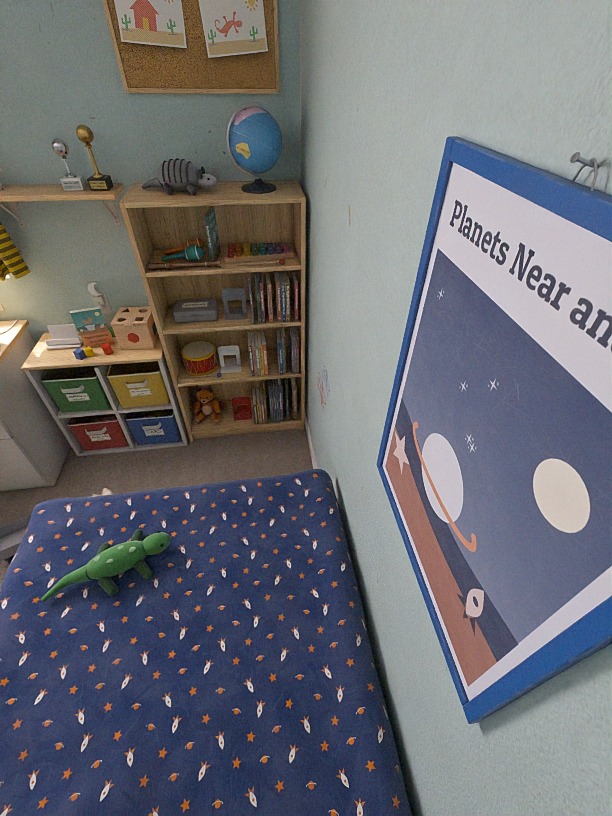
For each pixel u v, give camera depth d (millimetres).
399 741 947
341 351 1185
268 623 1075
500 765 491
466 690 539
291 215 1748
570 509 321
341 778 850
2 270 1685
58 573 1174
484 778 536
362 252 870
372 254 801
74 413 1990
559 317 314
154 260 1678
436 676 670
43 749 886
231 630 1062
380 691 983
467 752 580
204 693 960
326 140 1128
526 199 340
